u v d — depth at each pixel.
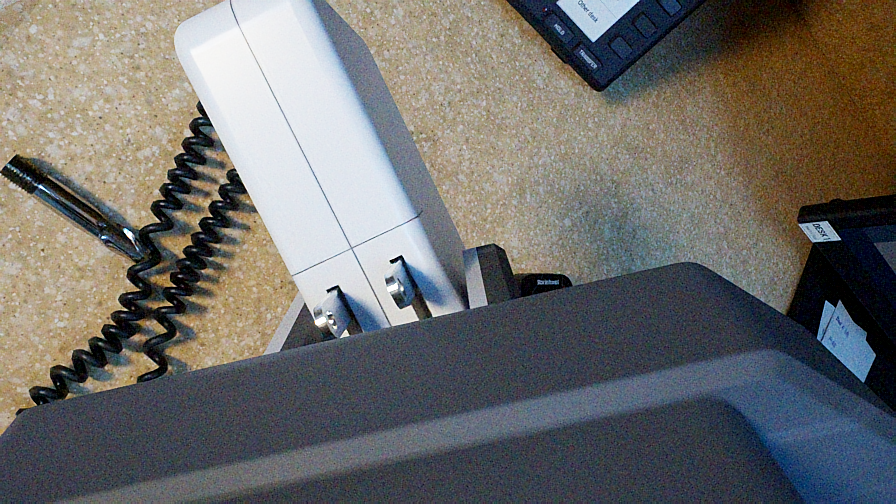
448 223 0.188
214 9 0.123
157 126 0.330
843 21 0.629
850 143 0.692
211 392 0.086
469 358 0.080
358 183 0.124
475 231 0.435
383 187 0.124
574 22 0.426
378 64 0.396
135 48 0.325
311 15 0.121
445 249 0.147
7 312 0.297
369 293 0.127
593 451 0.065
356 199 0.124
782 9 0.625
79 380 0.301
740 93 0.590
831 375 0.074
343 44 0.138
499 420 0.070
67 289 0.309
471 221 0.433
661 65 0.533
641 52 0.443
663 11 0.428
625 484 0.061
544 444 0.068
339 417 0.075
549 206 0.469
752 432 0.066
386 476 0.068
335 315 0.118
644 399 0.069
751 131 0.598
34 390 0.293
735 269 0.586
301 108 0.122
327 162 0.124
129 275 0.316
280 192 0.125
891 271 0.526
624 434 0.066
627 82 0.512
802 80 0.643
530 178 0.460
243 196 0.353
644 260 0.522
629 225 0.513
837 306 0.652
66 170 0.309
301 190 0.124
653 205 0.528
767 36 0.612
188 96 0.338
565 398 0.070
